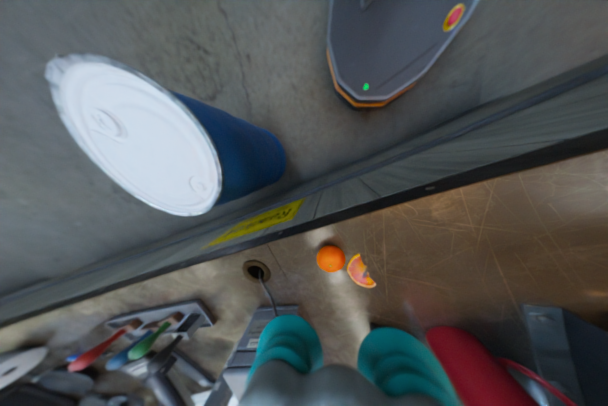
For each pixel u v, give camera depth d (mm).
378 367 57
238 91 1070
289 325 68
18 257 2184
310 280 319
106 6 1061
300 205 485
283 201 649
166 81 1137
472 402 246
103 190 1630
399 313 310
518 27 825
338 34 703
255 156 732
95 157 578
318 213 336
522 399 237
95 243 1971
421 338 325
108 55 1151
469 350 270
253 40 961
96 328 519
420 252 248
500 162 224
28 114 1419
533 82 876
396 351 60
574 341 255
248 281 355
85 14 1097
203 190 570
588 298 236
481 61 861
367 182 413
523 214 206
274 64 980
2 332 546
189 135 497
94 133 546
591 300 237
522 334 275
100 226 1846
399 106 953
